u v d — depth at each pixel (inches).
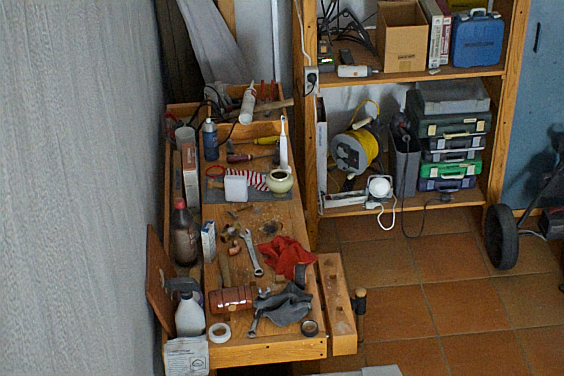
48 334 46.10
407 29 137.42
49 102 50.43
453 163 155.94
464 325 144.92
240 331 98.86
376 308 148.59
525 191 163.90
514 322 145.19
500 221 149.11
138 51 111.62
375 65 144.15
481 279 153.70
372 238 163.33
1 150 37.13
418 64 141.55
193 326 98.30
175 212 106.23
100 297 65.01
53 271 48.40
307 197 153.06
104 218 70.26
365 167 158.69
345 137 158.24
